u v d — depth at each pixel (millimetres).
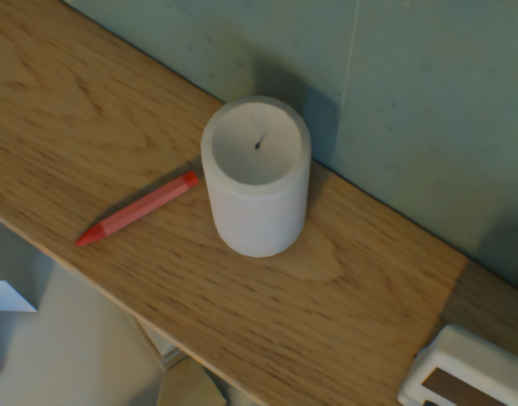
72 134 607
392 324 560
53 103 615
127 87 618
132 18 590
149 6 557
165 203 590
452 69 407
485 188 483
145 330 1020
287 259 576
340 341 558
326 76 489
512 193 469
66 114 612
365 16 415
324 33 451
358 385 548
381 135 508
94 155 602
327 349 556
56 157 602
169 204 590
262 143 489
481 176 475
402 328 559
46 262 1185
